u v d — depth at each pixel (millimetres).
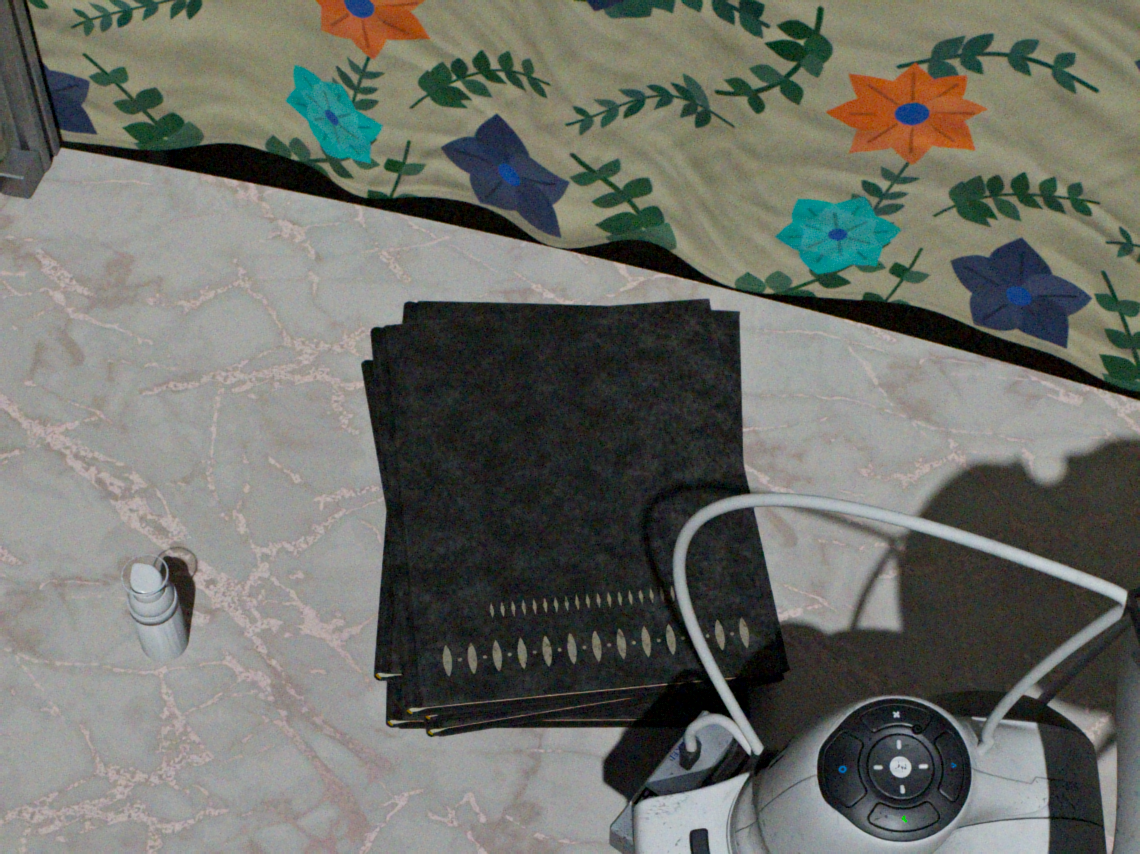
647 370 1396
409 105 1452
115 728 1367
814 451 1460
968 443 1465
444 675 1300
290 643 1394
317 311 1507
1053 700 1382
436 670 1302
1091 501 1447
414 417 1379
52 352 1493
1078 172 1325
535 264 1526
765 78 1313
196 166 2154
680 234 1508
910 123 1328
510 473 1361
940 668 1390
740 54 1307
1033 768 974
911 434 1467
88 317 1506
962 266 1458
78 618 1401
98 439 1461
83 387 1479
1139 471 1459
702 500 1354
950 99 1304
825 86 1303
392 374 1393
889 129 1335
